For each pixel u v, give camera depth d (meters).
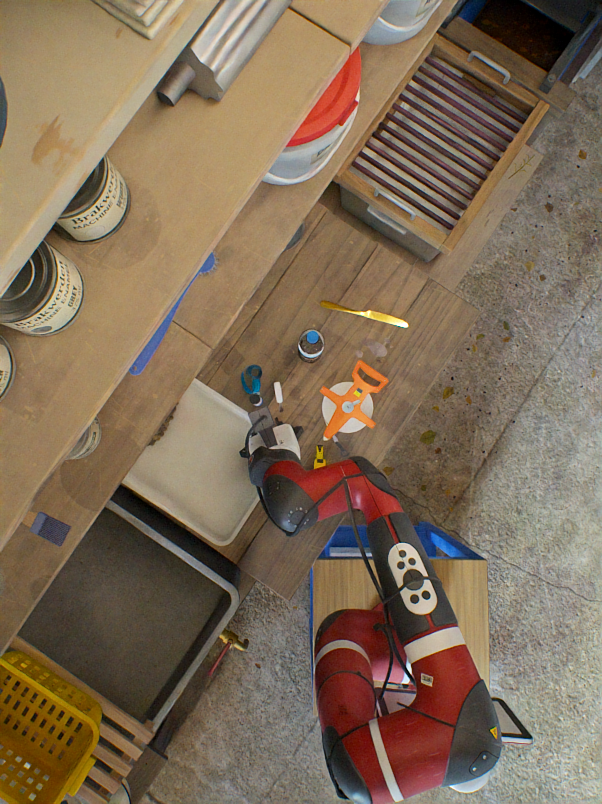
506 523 2.238
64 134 0.356
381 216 1.512
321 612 1.517
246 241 0.985
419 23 0.937
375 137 1.494
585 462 2.254
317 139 0.833
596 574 2.226
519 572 2.226
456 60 1.495
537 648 2.207
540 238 2.314
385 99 1.005
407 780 0.750
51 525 0.946
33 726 1.326
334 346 1.477
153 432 0.964
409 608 0.850
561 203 2.324
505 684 2.198
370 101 1.002
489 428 2.263
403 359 1.475
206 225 0.659
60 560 0.949
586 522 2.239
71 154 0.355
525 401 2.270
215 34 0.590
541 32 1.961
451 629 0.837
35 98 0.358
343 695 0.908
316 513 0.958
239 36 0.599
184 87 0.620
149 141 0.666
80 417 0.644
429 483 2.248
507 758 2.179
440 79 1.500
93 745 1.217
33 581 0.946
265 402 1.467
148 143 0.666
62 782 1.270
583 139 2.342
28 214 0.353
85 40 0.360
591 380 2.276
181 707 2.191
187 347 0.973
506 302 2.296
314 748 2.182
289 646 2.207
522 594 2.220
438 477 2.250
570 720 2.189
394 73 1.005
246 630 2.211
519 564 2.228
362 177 1.707
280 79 0.671
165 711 1.358
